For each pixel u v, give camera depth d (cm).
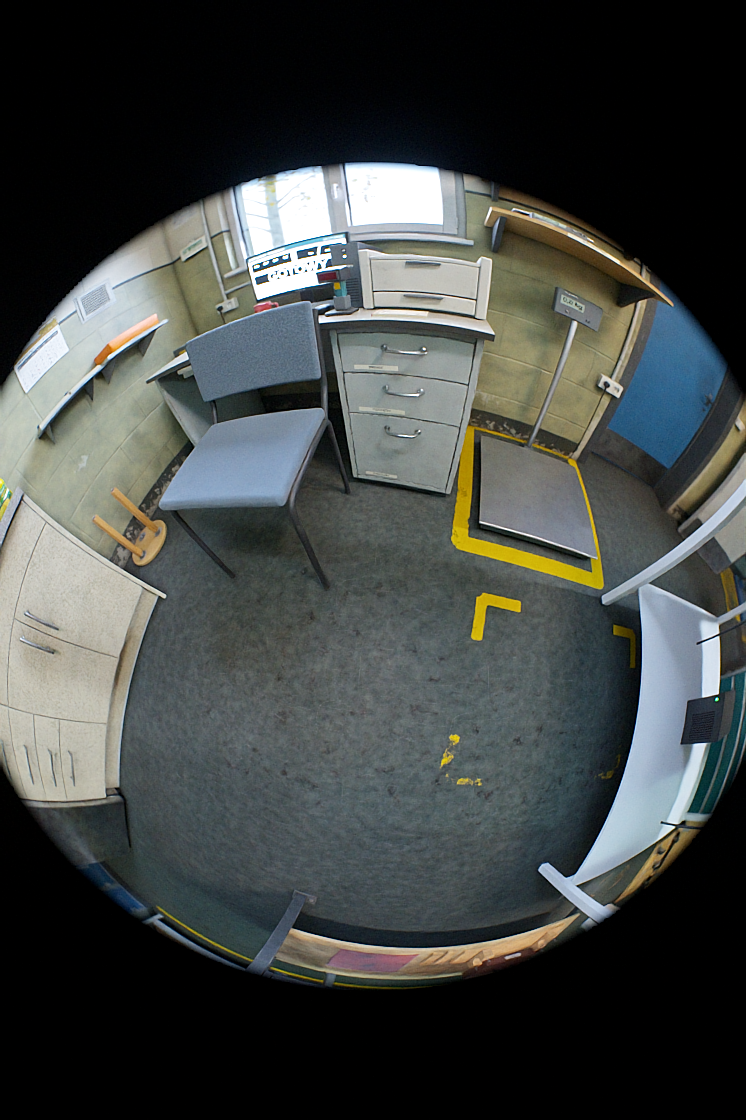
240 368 51.6
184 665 83.6
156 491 118.9
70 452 50.2
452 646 82.3
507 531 94.8
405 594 90.9
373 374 61.5
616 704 64.1
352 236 37.9
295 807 61.4
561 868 32.4
